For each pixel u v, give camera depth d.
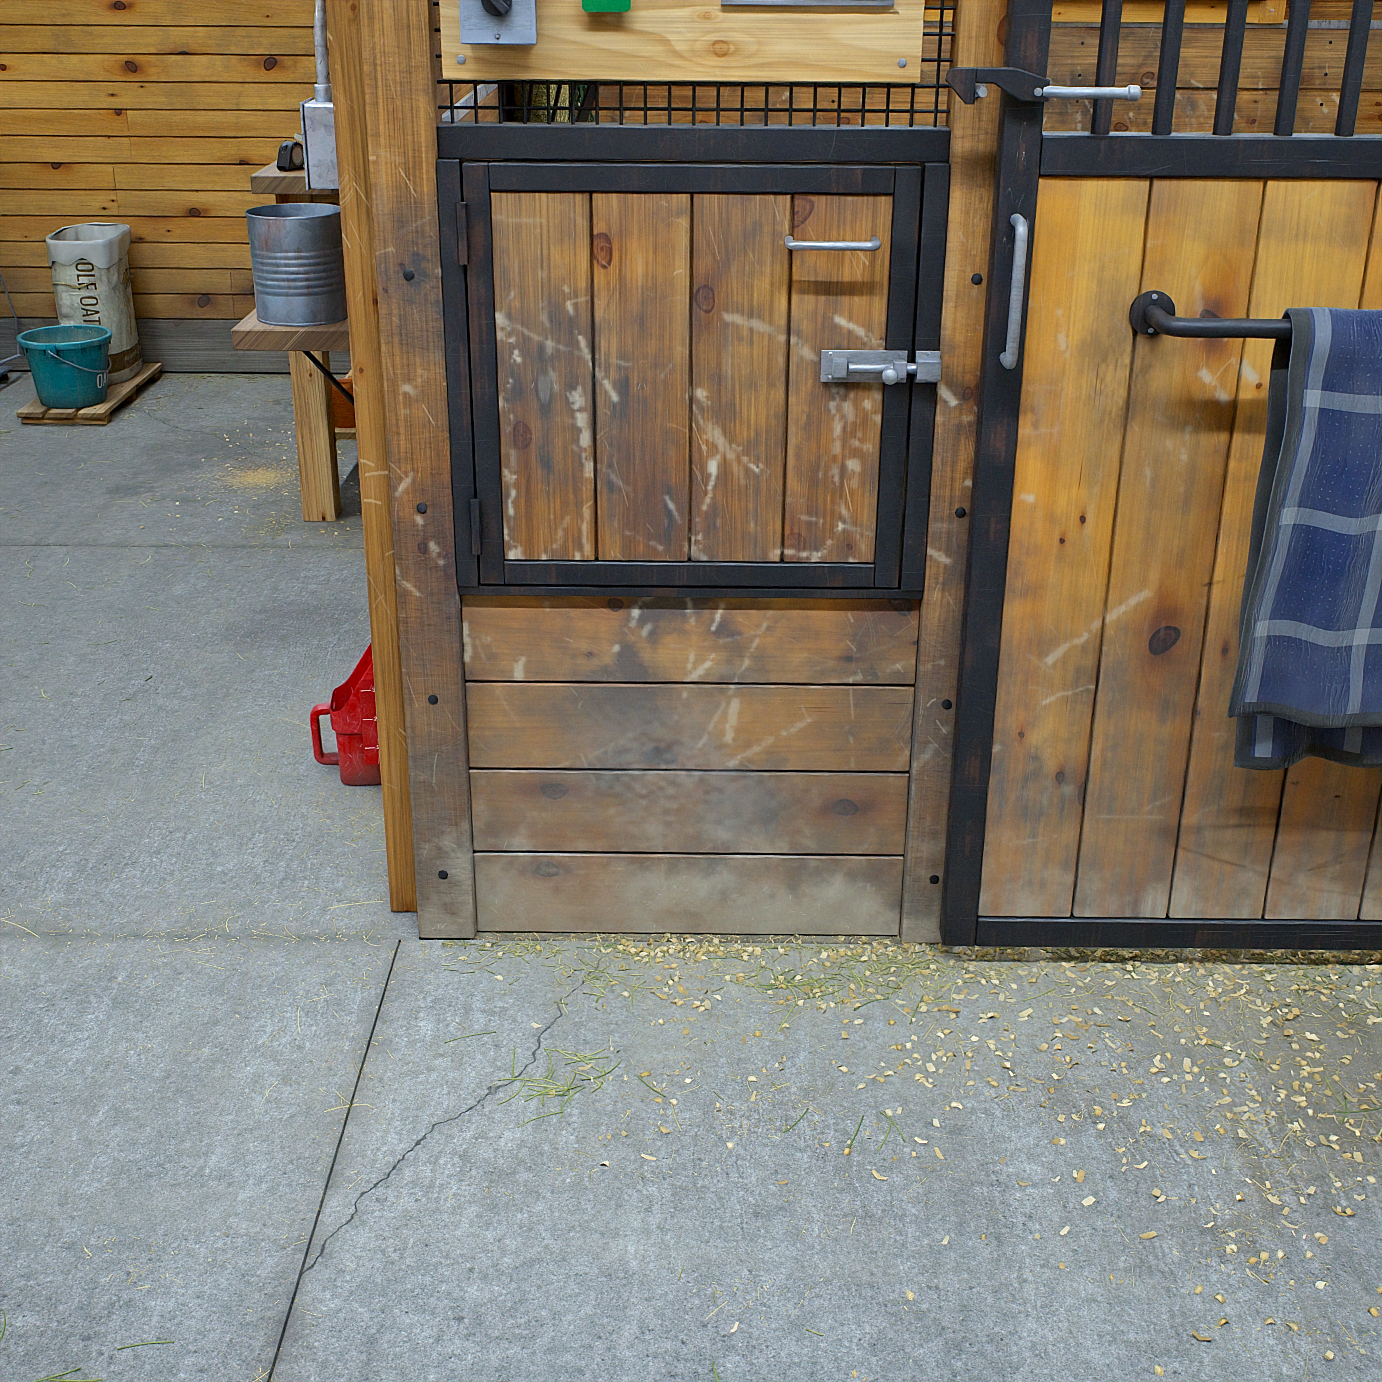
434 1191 2.274
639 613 2.619
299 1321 2.065
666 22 2.274
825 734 2.696
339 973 2.735
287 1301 2.094
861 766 2.717
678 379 2.460
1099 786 2.634
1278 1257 2.173
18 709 3.616
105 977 2.720
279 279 2.936
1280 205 2.293
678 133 2.337
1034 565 2.495
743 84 2.333
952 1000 2.677
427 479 2.517
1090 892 2.707
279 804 3.244
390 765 2.790
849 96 5.786
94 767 3.377
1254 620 2.387
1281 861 2.683
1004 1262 2.162
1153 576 2.500
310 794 3.281
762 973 2.743
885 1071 2.508
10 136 5.865
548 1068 2.516
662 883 2.804
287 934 2.837
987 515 2.459
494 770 2.728
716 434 2.492
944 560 2.560
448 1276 2.134
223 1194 2.266
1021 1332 2.057
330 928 2.854
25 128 5.851
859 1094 2.466
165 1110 2.423
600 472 2.515
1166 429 2.414
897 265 2.390
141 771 3.363
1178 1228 2.220
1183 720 2.590
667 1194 2.272
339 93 2.384
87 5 5.696
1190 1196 2.275
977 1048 2.567
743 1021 2.625
